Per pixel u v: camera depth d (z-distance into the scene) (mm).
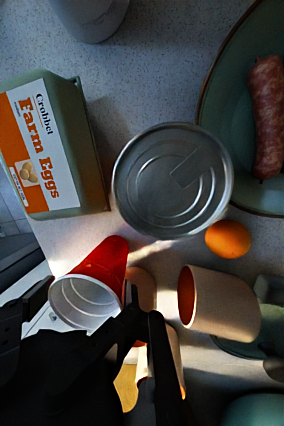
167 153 80
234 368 279
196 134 75
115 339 78
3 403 52
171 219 92
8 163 137
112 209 212
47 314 519
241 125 148
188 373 307
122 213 93
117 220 216
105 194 170
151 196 89
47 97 113
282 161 134
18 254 862
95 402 55
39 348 73
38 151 129
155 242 218
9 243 1068
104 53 154
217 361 280
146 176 86
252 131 148
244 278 213
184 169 79
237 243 146
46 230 244
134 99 163
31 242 964
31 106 117
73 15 126
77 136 131
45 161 131
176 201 88
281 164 134
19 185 143
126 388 297
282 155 132
